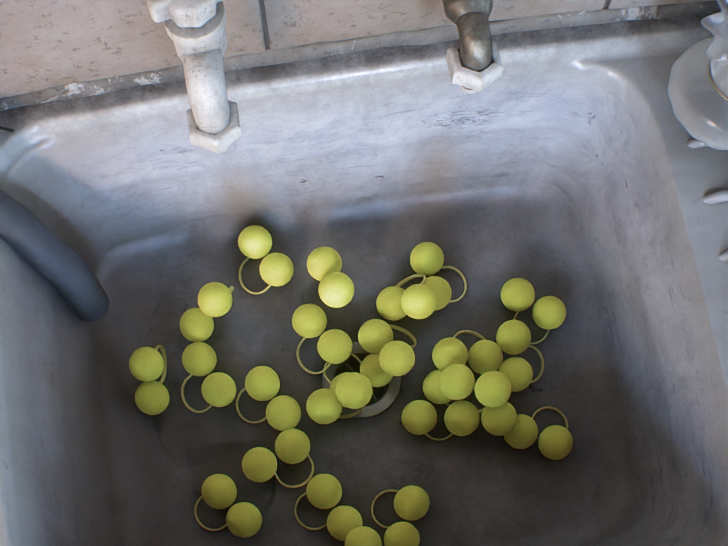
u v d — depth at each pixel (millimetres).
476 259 935
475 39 648
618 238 861
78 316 869
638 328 840
